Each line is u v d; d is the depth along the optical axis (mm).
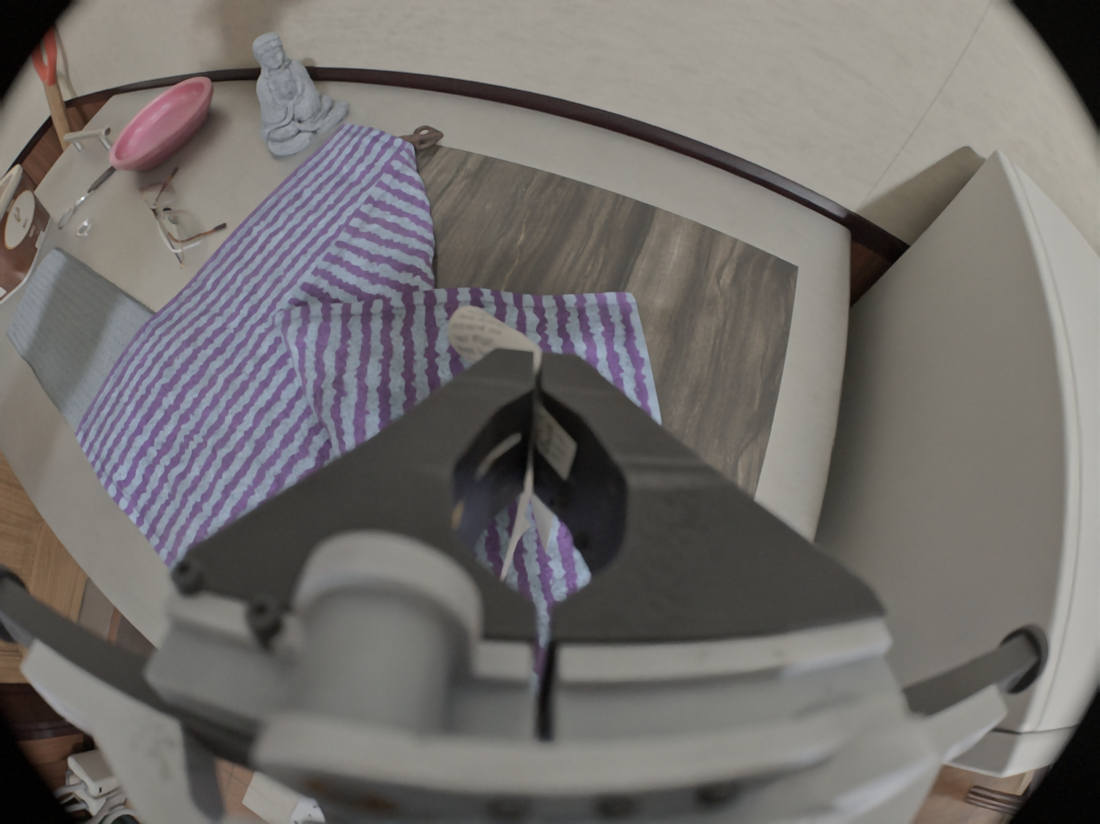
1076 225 149
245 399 227
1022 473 117
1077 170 119
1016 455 123
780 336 250
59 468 212
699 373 241
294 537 51
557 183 280
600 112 296
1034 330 123
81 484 210
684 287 258
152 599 193
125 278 261
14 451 212
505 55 275
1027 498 110
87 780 569
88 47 278
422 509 59
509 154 291
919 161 209
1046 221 133
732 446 229
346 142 286
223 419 223
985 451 144
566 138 298
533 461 105
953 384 181
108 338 232
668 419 233
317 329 221
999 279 152
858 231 286
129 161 269
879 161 229
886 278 281
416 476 65
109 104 366
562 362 108
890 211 257
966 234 184
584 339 241
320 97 288
